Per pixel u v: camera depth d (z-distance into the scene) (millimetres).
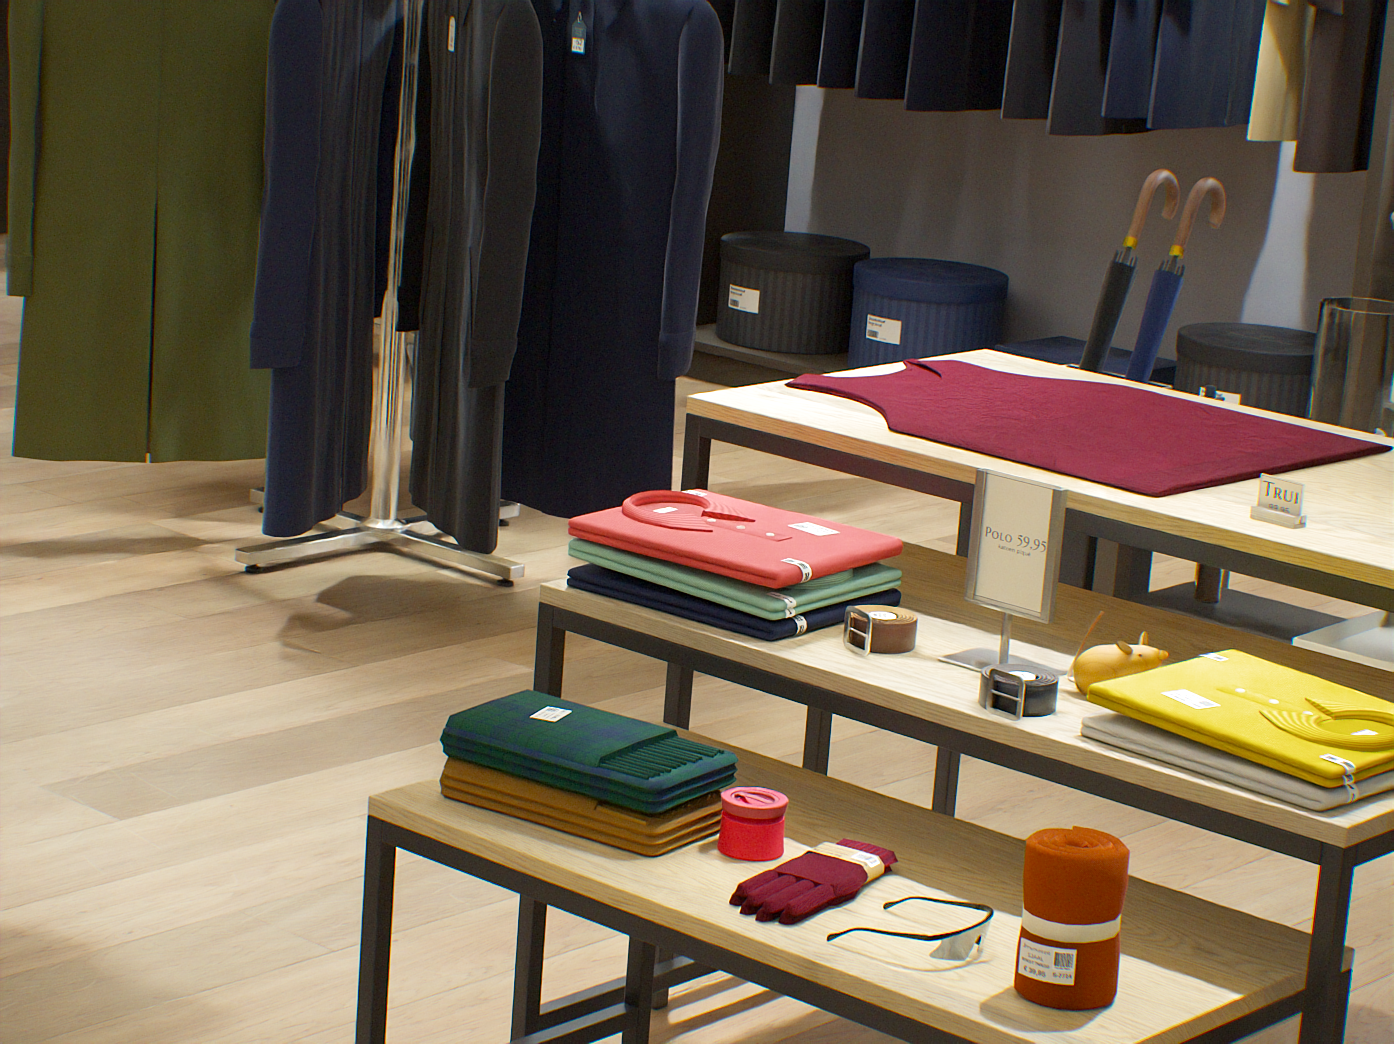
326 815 5061
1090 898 3272
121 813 5003
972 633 3935
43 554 6388
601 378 6153
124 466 7124
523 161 5762
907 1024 3316
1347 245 7757
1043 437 4102
